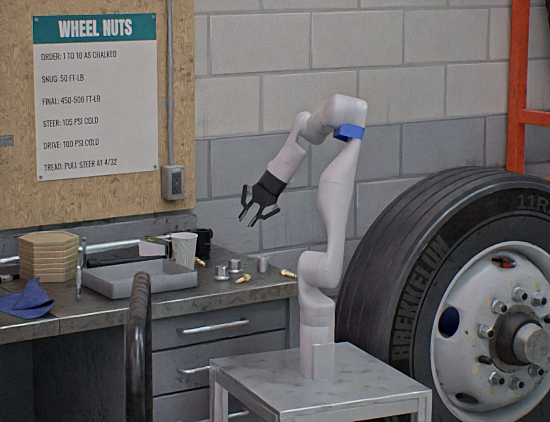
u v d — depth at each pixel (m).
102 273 3.861
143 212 4.346
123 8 4.193
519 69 5.083
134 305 2.169
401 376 3.576
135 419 2.036
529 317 4.209
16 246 4.111
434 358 4.153
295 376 3.572
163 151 4.351
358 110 3.552
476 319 4.146
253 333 4.072
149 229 4.359
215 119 4.469
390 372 3.609
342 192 3.522
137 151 4.296
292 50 4.593
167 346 3.731
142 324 2.094
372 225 4.203
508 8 5.107
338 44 4.695
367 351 4.049
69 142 4.160
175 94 4.343
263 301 3.831
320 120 3.638
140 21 4.230
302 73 4.633
